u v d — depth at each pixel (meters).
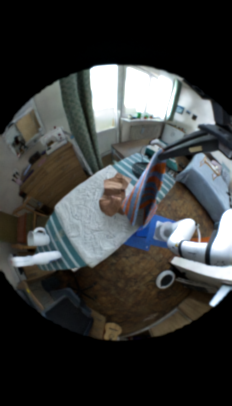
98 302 0.644
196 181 1.198
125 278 0.880
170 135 2.010
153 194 0.260
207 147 0.053
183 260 0.737
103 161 1.739
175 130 1.723
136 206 0.193
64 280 0.752
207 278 0.279
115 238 0.307
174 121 1.632
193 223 0.253
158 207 1.339
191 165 1.197
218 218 1.018
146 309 0.573
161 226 0.450
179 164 1.835
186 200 1.425
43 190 0.791
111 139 1.577
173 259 0.927
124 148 1.287
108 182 0.400
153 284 0.822
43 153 0.650
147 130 1.691
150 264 0.972
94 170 1.353
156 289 0.774
